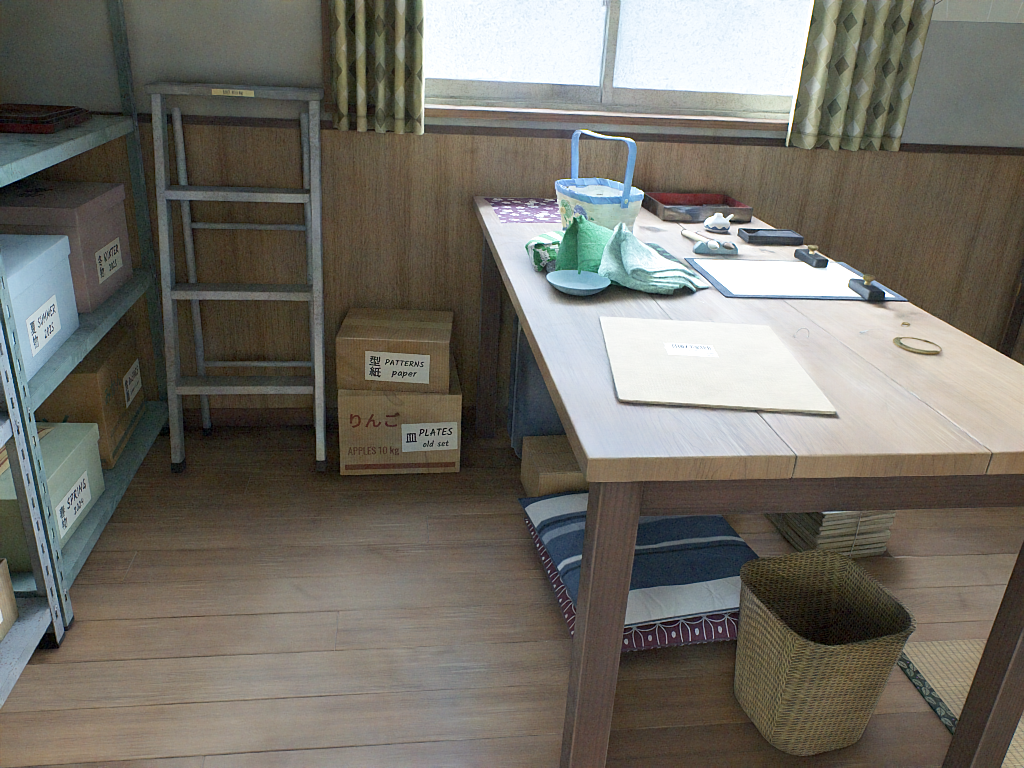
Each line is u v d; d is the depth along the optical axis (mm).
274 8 2050
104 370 1976
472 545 1981
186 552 1897
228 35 2062
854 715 1426
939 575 1967
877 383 1165
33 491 1485
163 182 2049
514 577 1874
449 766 1389
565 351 1217
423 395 2189
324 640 1654
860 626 1515
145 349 2357
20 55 2023
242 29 2060
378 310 2348
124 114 2076
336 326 2400
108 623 1667
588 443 950
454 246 2348
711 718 1517
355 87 2146
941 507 1070
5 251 1601
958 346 1329
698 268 1679
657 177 2340
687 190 2367
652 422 1010
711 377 1142
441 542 1986
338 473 2260
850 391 1133
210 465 2263
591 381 1118
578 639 1093
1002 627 1198
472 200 2302
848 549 1998
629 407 1047
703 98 2351
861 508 1055
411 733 1449
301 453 2351
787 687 1387
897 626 1429
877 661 1367
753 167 2363
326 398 2488
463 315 2435
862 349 1292
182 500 2095
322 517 2058
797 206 2428
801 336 1334
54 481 1671
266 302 2346
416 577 1855
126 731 1421
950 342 1345
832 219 2458
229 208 2229
